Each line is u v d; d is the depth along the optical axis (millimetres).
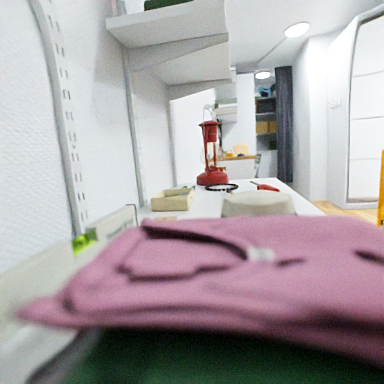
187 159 1278
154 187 753
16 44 296
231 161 1945
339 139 3183
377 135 2958
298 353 83
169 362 84
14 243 275
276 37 3369
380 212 2125
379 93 2879
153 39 534
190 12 440
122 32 491
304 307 83
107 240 325
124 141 566
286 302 87
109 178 493
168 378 79
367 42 2822
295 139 4585
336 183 3365
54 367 135
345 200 3104
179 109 1145
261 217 193
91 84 442
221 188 825
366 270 104
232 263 143
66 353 142
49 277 218
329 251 137
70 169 362
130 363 86
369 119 2942
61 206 355
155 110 798
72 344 147
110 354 90
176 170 984
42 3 328
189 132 1367
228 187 835
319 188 3758
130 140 598
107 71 501
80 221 377
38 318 93
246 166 1930
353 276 98
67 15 387
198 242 186
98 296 106
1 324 175
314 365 79
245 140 4501
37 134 315
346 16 3100
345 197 3097
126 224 386
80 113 408
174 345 91
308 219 178
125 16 463
